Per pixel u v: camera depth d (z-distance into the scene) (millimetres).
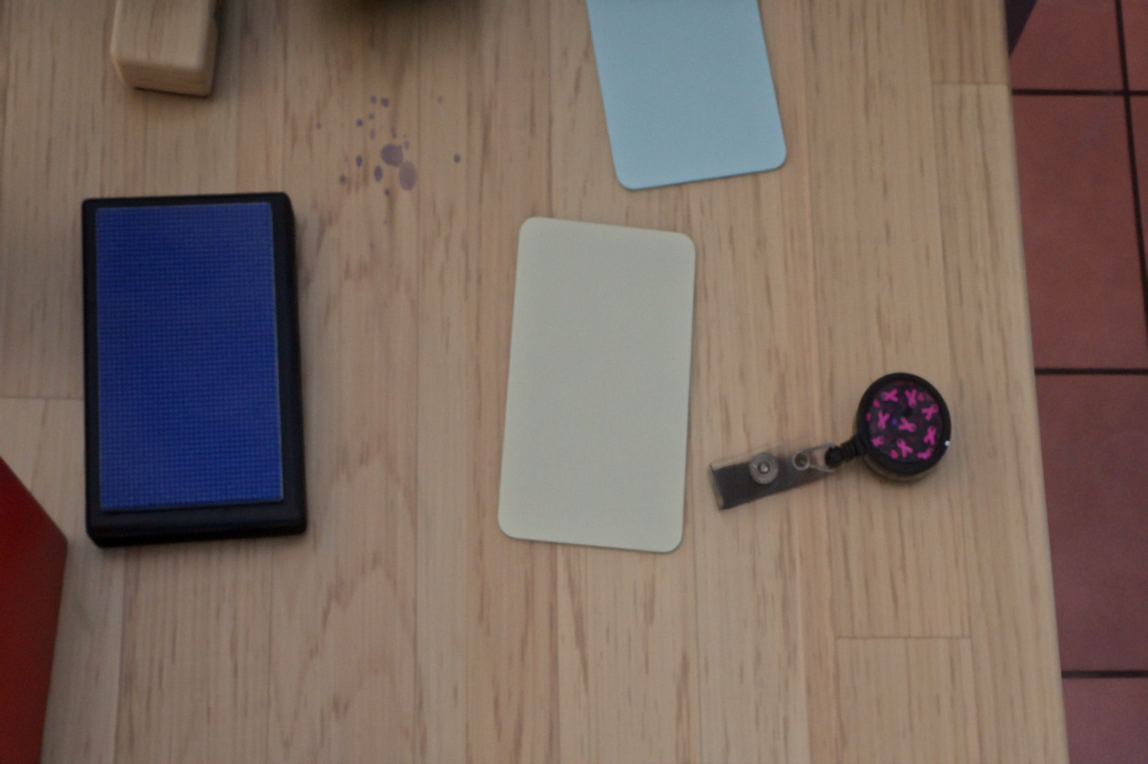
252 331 409
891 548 425
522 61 451
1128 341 1445
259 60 444
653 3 458
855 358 438
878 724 413
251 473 400
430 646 408
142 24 423
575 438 424
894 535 426
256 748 398
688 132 449
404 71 447
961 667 419
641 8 457
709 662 413
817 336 439
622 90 450
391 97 445
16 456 410
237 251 414
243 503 400
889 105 458
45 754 393
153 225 413
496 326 431
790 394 434
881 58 462
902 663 418
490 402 426
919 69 462
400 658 406
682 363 432
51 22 441
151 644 402
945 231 450
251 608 406
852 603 421
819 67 459
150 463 398
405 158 441
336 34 448
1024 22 553
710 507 424
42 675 389
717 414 430
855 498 428
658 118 449
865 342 439
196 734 397
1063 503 1402
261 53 444
